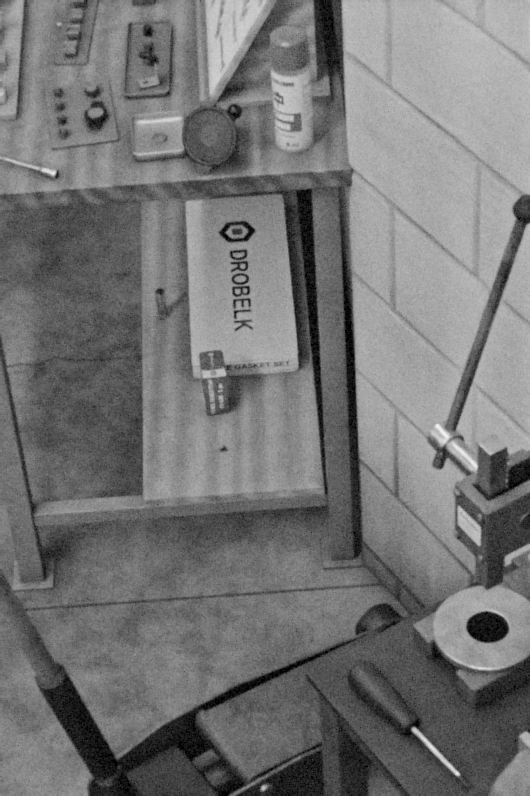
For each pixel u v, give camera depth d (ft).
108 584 12.099
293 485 11.733
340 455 11.525
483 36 8.561
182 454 11.957
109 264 14.172
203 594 12.005
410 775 7.591
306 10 10.240
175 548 12.273
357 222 10.285
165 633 11.811
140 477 12.707
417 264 9.920
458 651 7.804
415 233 9.806
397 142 9.579
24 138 10.401
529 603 7.953
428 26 8.902
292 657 11.637
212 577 12.095
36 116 10.529
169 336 12.688
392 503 11.361
